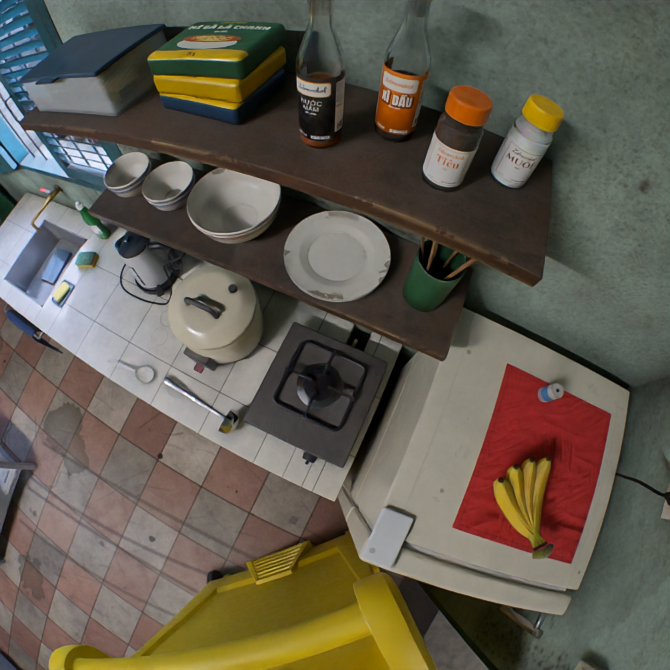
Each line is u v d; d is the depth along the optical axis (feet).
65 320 3.748
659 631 0.794
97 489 5.429
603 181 1.075
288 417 3.134
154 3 1.067
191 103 1.116
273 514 5.410
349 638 1.489
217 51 0.901
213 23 1.005
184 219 2.156
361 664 1.475
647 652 0.756
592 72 0.729
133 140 1.179
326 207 2.173
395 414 2.937
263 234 2.106
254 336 3.307
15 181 4.397
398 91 0.911
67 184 3.602
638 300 1.479
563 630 1.571
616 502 1.849
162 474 5.586
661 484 1.488
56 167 3.466
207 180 1.974
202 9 1.081
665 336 1.542
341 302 1.952
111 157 2.607
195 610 3.254
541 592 1.607
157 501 5.419
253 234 1.891
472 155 0.890
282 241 2.088
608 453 1.882
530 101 0.769
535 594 1.603
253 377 3.539
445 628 4.642
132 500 5.401
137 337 3.676
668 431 1.621
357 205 1.060
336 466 3.248
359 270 1.980
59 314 3.776
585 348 2.139
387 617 1.460
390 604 1.507
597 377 2.067
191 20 1.151
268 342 3.665
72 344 3.642
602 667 0.990
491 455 1.910
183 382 3.512
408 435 2.078
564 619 1.641
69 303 3.827
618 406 1.991
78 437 5.743
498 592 1.629
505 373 2.080
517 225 1.009
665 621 0.805
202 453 5.735
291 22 1.065
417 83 0.876
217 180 2.020
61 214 4.345
